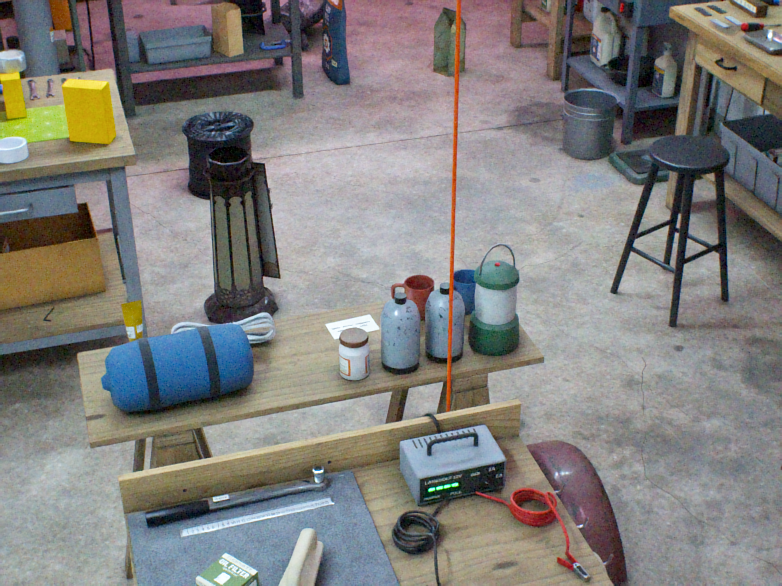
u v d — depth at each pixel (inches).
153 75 263.37
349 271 187.60
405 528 88.69
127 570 129.42
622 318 174.85
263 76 262.13
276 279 185.69
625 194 210.04
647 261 189.36
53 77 168.56
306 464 93.09
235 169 163.33
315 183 215.20
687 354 166.57
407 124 238.13
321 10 280.20
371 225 200.93
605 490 131.21
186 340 106.70
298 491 91.57
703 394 158.37
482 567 85.10
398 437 94.44
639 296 180.16
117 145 147.89
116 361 104.66
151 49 238.61
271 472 92.47
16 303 161.83
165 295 181.86
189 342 106.51
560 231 198.38
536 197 209.39
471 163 221.88
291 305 178.96
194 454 108.29
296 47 245.05
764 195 184.71
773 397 157.63
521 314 176.09
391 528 88.70
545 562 85.46
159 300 180.61
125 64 236.40
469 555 86.16
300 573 80.32
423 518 88.15
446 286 111.42
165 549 86.63
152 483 89.63
